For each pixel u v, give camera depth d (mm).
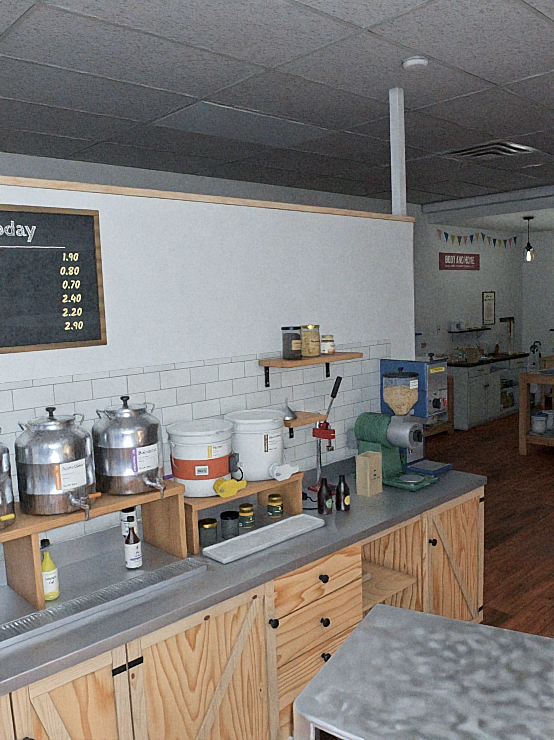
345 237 3327
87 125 4148
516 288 10376
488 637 1594
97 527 2425
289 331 3086
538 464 6730
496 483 6126
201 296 2716
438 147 5176
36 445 1996
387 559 3106
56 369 2292
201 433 2396
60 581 2193
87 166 5177
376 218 3481
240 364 2869
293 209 3041
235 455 2505
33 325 2212
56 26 2642
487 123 4467
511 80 3557
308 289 3159
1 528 1899
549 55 3180
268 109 3971
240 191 6295
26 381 2205
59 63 3055
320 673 1472
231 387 2840
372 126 4469
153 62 3107
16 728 1640
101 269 2368
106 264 2403
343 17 2680
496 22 2771
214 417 2784
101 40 2812
